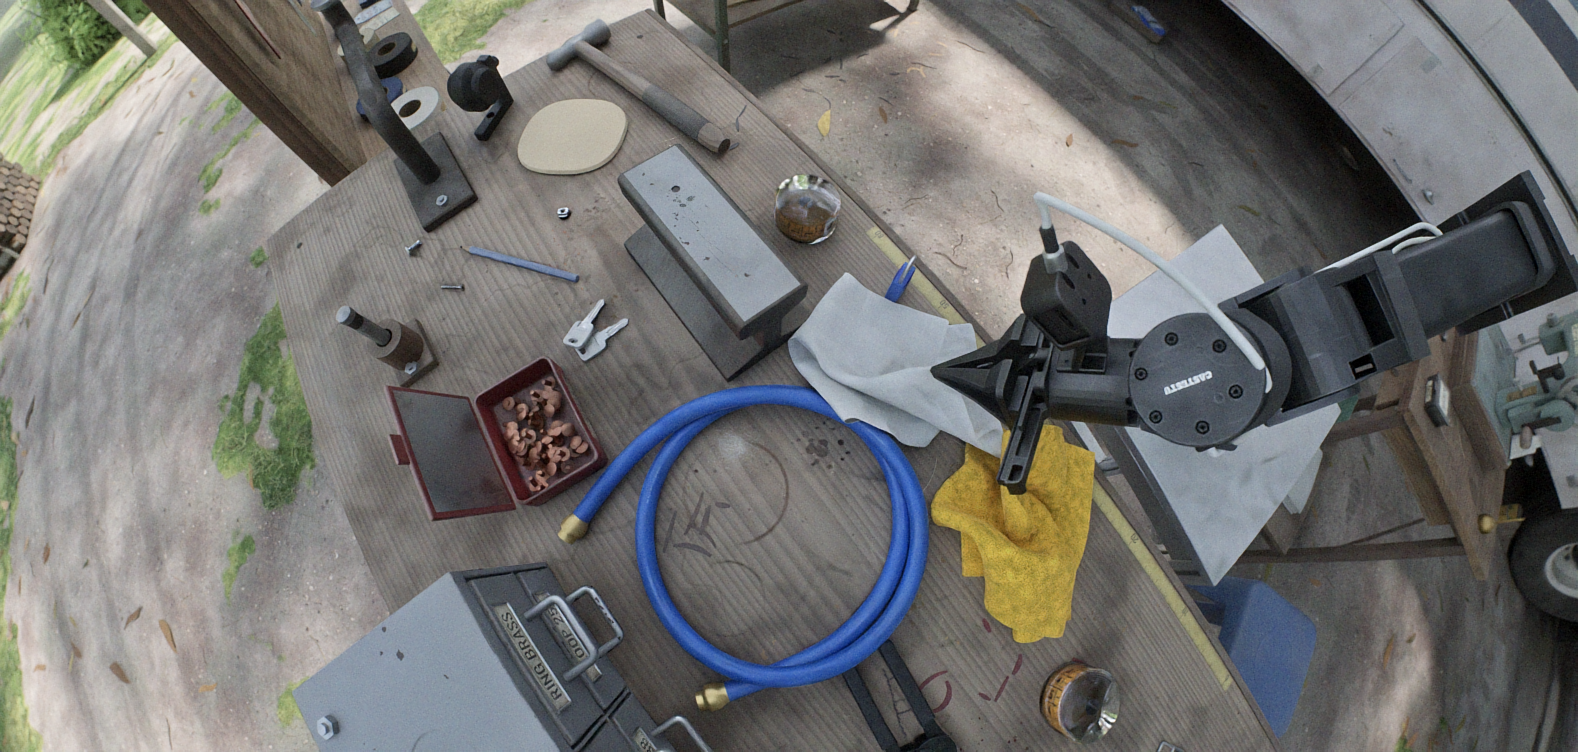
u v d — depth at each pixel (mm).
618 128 492
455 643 232
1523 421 423
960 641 369
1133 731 345
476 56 1643
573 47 518
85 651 892
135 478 1100
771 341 404
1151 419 193
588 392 416
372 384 410
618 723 292
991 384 302
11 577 897
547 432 393
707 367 427
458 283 443
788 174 490
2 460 1029
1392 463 1299
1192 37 1969
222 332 1271
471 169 484
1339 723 1017
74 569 970
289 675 994
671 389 420
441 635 233
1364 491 1261
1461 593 1134
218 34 360
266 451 1154
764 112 516
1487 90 697
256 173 1476
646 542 368
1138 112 1701
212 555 1063
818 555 385
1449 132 902
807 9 1754
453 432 336
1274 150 1745
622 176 370
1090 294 230
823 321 414
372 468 388
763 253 353
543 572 353
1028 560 335
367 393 407
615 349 428
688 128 481
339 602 1068
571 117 496
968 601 378
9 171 1286
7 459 1038
